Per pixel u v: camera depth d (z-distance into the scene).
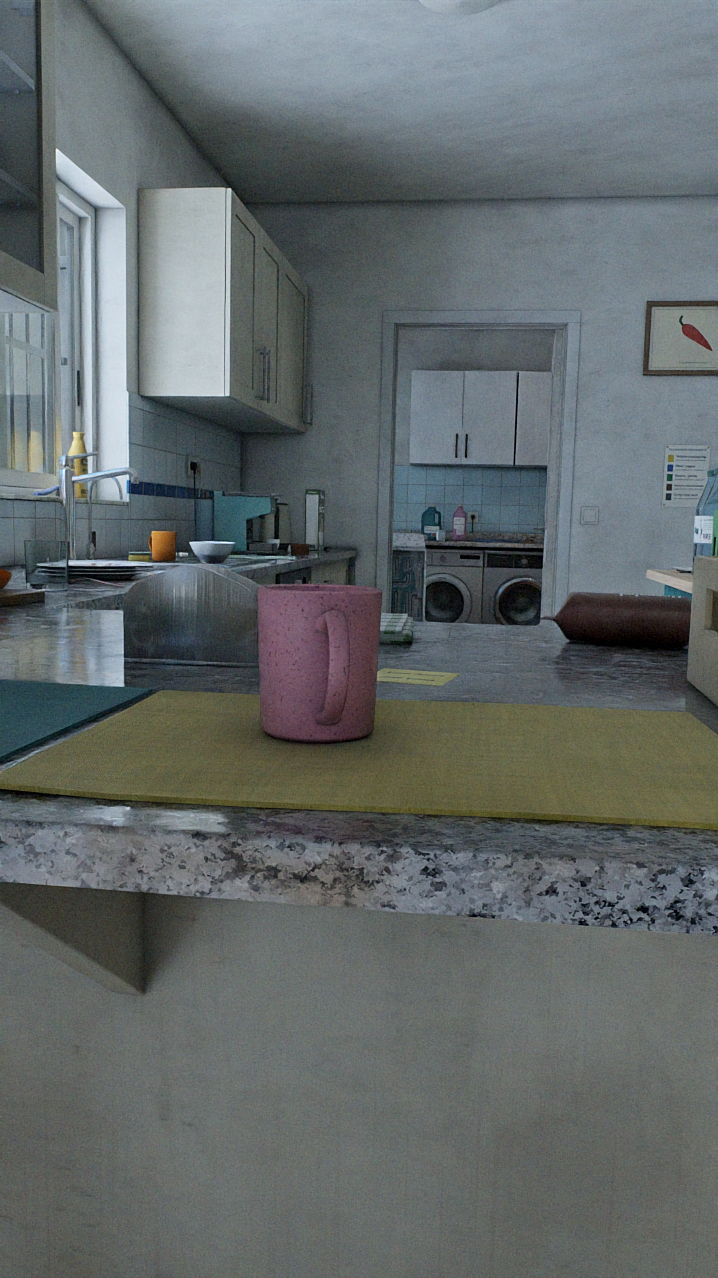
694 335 4.721
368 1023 0.854
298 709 0.619
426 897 0.443
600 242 4.733
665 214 4.680
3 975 0.896
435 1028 0.847
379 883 0.445
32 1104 0.907
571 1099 0.838
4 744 0.605
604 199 4.708
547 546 5.030
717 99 3.600
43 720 0.677
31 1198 0.918
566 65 3.363
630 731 0.689
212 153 4.257
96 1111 0.899
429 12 3.036
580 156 4.187
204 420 4.411
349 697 0.622
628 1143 0.836
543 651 1.141
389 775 0.554
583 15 3.032
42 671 0.908
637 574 4.884
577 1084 0.836
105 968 0.784
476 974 0.837
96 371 3.497
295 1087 0.870
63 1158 0.909
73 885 0.465
